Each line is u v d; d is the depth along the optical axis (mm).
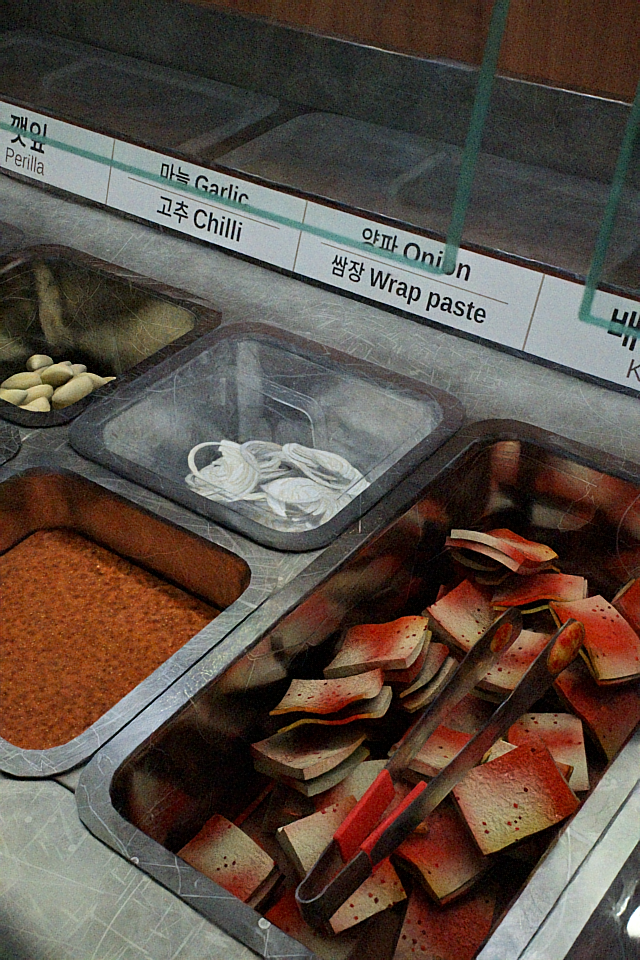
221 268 816
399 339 739
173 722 508
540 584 629
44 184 917
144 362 722
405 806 486
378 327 751
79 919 439
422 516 626
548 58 899
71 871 454
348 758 535
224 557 589
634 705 579
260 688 552
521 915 433
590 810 466
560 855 451
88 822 467
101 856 458
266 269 813
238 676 534
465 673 555
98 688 571
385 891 494
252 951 427
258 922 433
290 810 531
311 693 556
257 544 594
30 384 821
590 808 466
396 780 517
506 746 546
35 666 583
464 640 614
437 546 651
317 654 584
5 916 441
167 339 800
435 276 741
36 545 652
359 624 608
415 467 635
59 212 887
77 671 580
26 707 563
